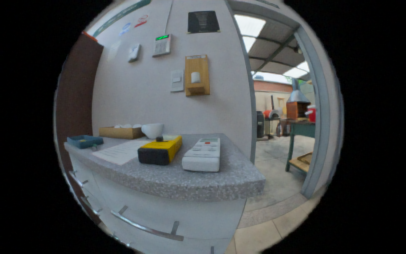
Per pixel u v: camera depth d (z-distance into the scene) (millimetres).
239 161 164
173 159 191
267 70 3279
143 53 525
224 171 136
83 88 465
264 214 572
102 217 178
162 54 501
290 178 967
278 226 349
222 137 389
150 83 524
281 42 1494
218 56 484
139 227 93
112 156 171
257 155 2163
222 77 487
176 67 507
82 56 352
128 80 539
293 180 892
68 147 152
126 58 540
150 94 525
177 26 499
